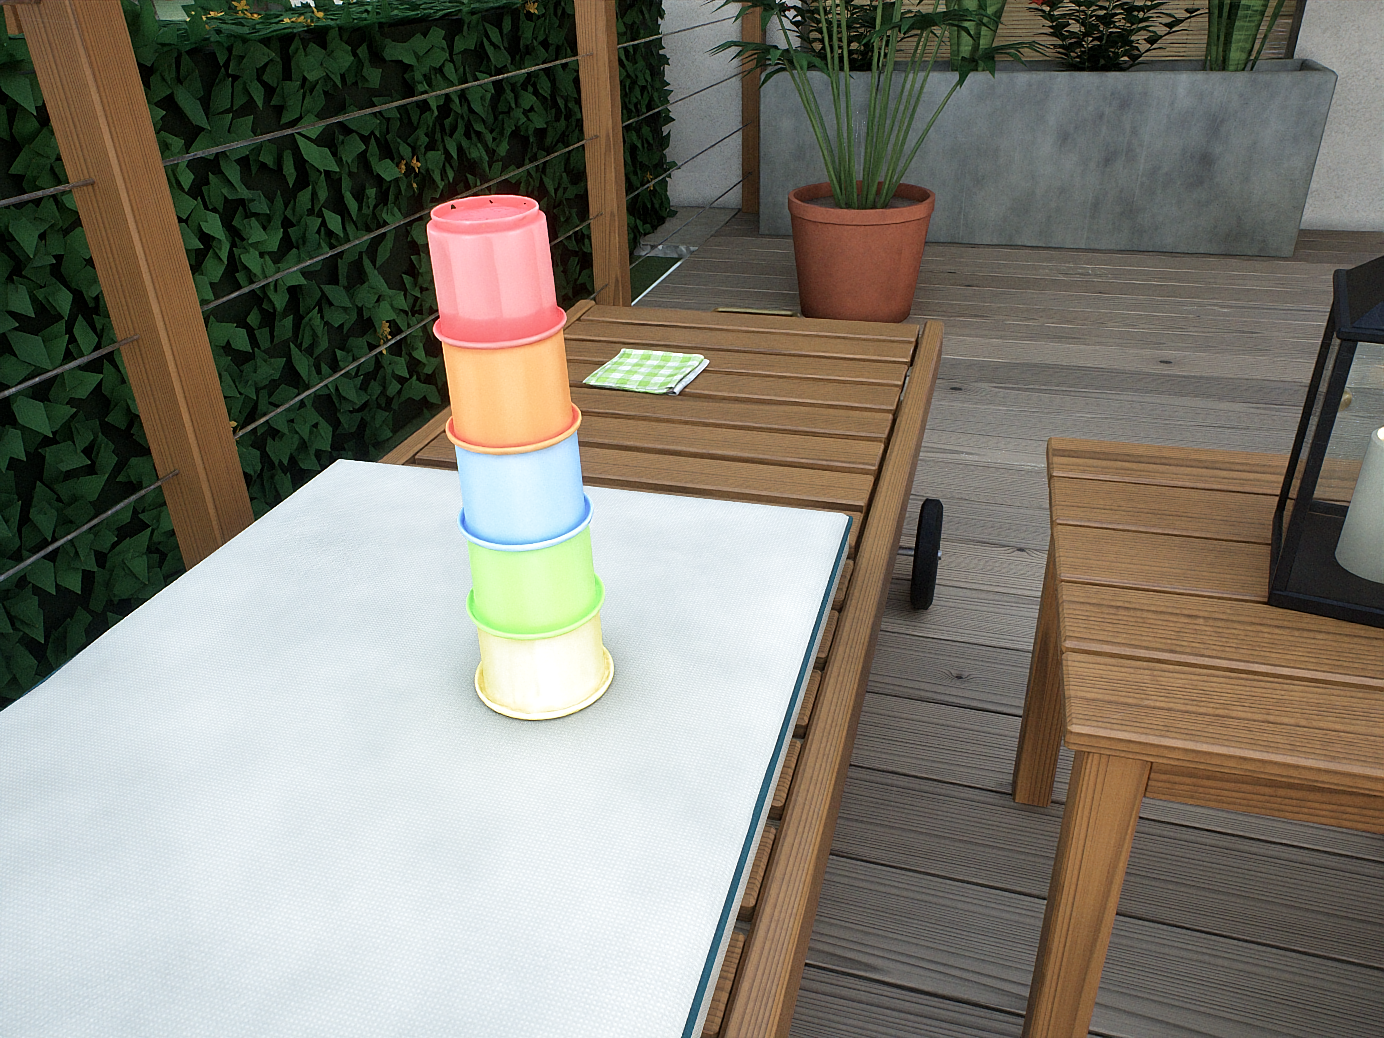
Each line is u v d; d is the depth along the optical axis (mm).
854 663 889
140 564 1590
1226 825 1148
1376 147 3228
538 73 2662
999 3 3118
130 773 704
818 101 3274
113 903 607
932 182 3286
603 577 907
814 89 3261
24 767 713
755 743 719
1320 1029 935
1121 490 925
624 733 728
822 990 981
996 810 1176
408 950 574
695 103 3758
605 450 1279
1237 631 735
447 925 587
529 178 2672
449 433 664
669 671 787
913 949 1018
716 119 3762
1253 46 3058
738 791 682
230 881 620
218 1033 534
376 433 2163
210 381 1268
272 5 4056
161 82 1534
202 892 613
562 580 702
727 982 621
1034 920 1044
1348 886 1072
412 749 721
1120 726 651
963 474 1912
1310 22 3132
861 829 1156
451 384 645
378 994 550
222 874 625
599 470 1230
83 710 769
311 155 1854
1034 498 1823
